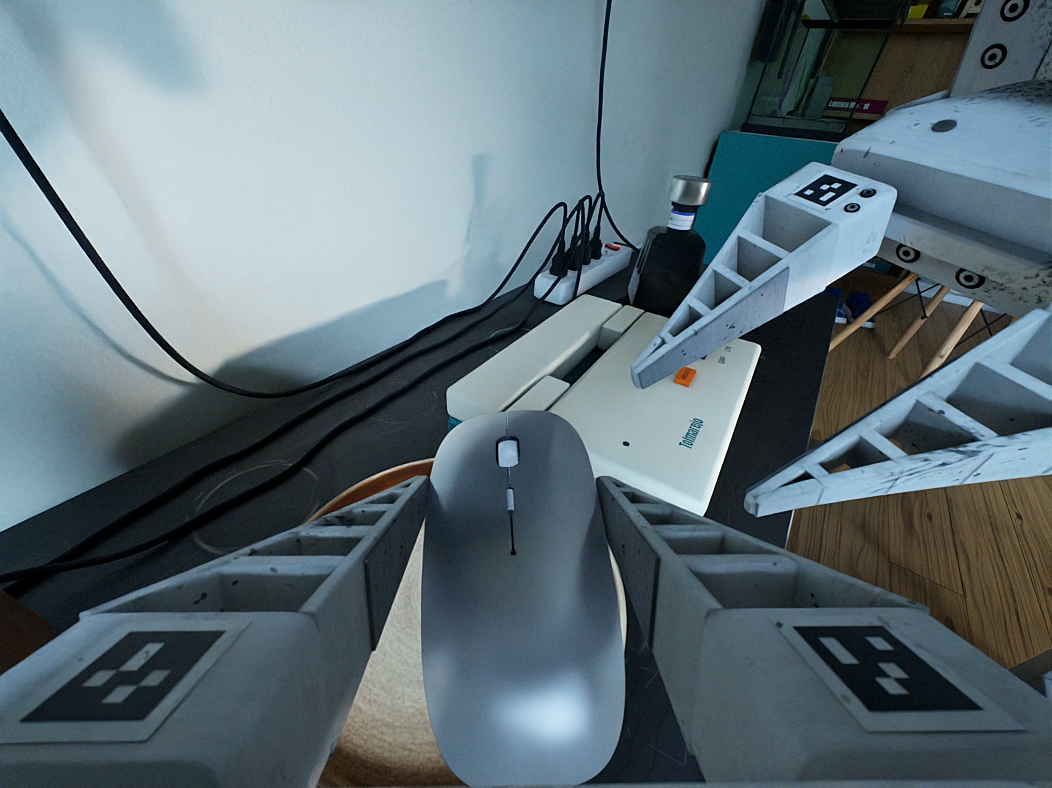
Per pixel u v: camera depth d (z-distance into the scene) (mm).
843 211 139
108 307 287
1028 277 118
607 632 111
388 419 370
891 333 1847
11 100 222
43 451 289
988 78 164
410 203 456
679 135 1018
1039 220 113
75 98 239
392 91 389
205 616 62
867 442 105
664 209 1148
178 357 290
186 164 290
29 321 259
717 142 1301
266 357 393
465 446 148
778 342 542
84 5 228
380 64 370
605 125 720
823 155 1089
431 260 515
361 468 322
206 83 282
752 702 52
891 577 868
